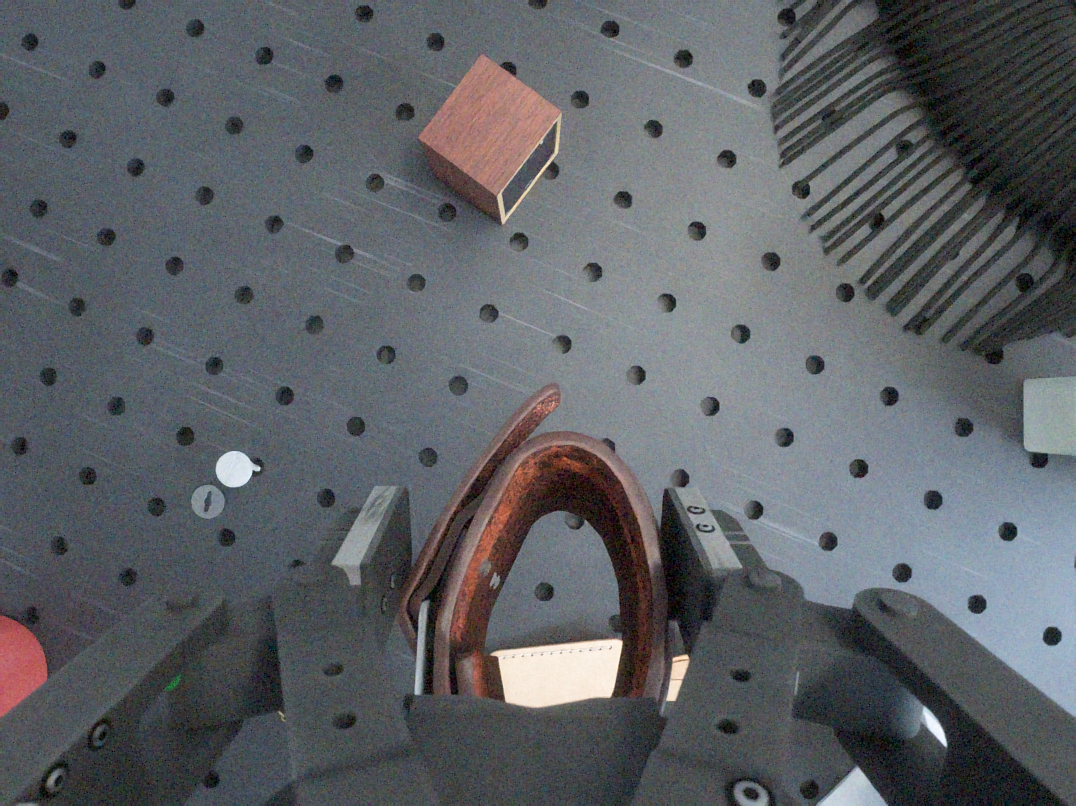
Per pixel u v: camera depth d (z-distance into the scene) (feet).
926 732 0.335
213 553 1.433
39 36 1.451
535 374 1.418
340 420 1.428
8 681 1.300
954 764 0.269
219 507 1.427
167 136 1.442
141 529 1.437
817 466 1.402
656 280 1.413
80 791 0.252
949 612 1.393
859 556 1.398
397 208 1.428
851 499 1.400
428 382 1.424
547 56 1.422
